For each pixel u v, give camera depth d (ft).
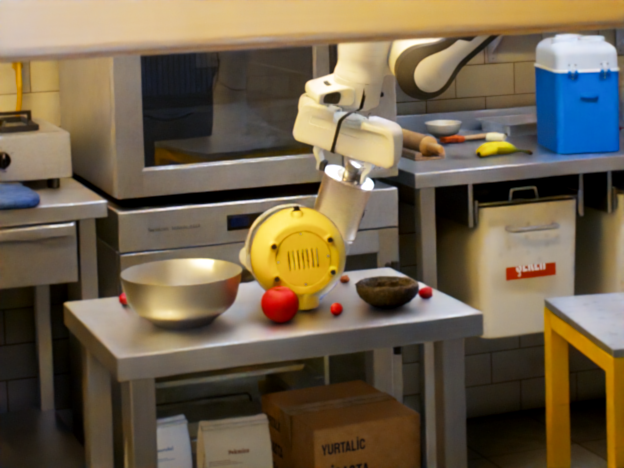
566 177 14.752
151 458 8.314
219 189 13.279
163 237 13.144
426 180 13.789
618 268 14.738
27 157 13.326
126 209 13.152
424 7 3.538
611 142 14.643
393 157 9.486
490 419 16.585
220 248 13.321
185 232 13.207
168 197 13.679
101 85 13.321
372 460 8.920
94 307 9.216
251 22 3.400
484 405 16.686
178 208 13.178
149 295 8.510
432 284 13.948
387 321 8.713
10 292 14.895
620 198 14.654
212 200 13.470
